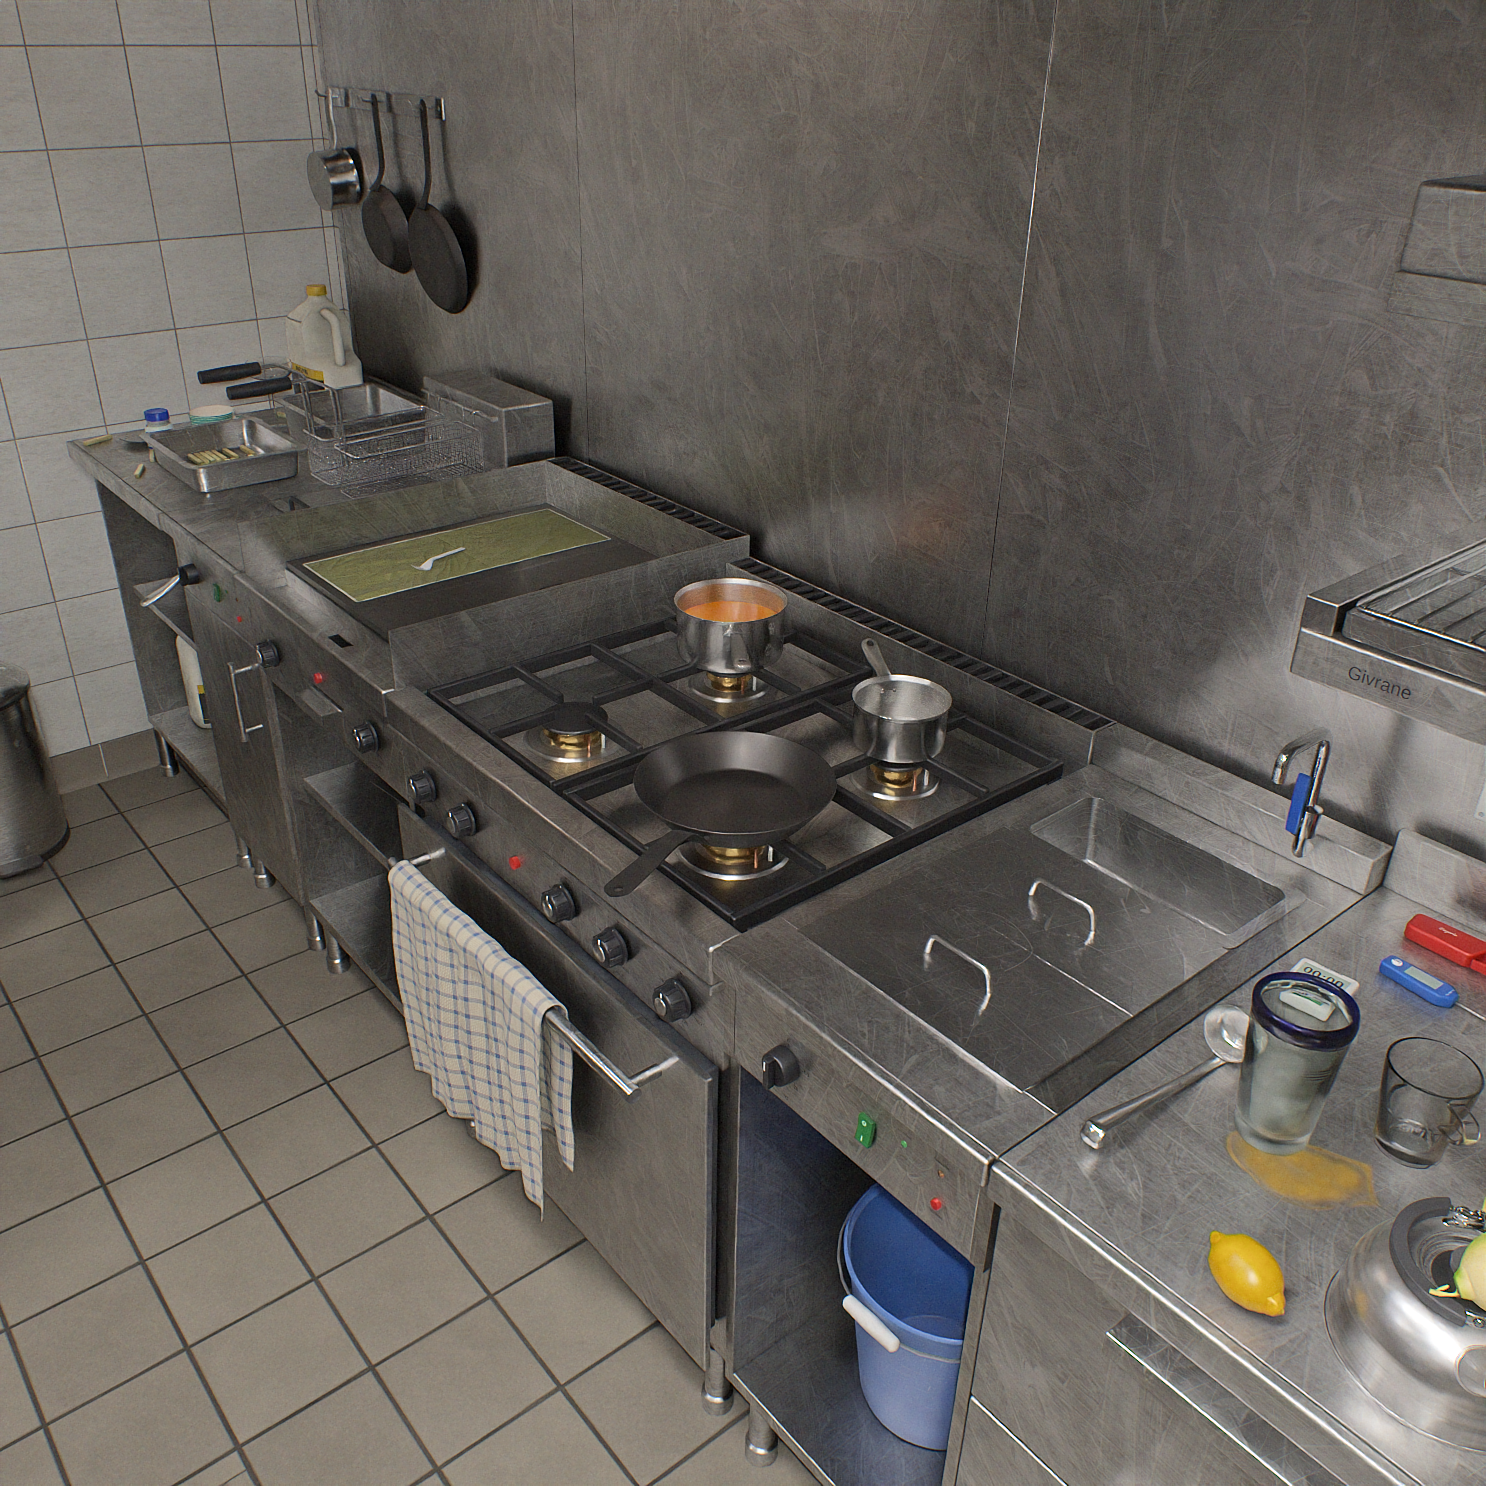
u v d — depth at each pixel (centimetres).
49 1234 220.2
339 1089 251.2
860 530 215.8
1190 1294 106.9
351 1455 187.5
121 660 341.7
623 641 220.9
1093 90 160.4
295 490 280.9
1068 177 166.6
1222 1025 132.9
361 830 246.9
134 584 331.6
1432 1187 117.2
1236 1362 102.0
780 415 222.7
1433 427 141.3
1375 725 156.5
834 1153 176.2
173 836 326.6
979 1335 133.2
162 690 346.9
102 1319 206.1
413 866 199.6
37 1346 201.7
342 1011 270.7
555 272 262.4
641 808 182.0
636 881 142.8
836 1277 190.1
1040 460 183.3
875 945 145.8
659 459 253.7
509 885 193.2
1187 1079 127.8
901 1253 184.5
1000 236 177.3
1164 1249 110.8
